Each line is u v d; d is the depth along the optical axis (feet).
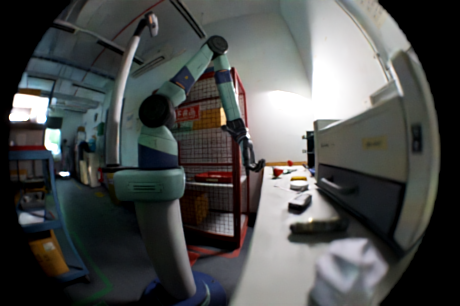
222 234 3.413
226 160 5.246
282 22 4.211
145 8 3.205
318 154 0.870
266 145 4.772
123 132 7.480
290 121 4.476
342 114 2.256
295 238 0.370
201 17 4.940
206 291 1.407
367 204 0.263
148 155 1.185
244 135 1.824
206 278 1.968
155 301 1.106
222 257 2.863
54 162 7.639
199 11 4.439
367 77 1.050
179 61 6.005
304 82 4.214
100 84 8.955
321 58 2.521
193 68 1.385
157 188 1.081
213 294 1.526
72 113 10.417
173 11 4.085
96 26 2.512
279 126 4.610
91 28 2.368
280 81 4.523
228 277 2.123
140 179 1.046
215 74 1.647
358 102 1.538
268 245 0.362
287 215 0.562
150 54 5.853
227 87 1.716
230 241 3.296
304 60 3.891
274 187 1.102
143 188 1.047
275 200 0.788
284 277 0.210
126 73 1.263
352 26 0.719
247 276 0.238
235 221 3.256
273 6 3.805
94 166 8.396
